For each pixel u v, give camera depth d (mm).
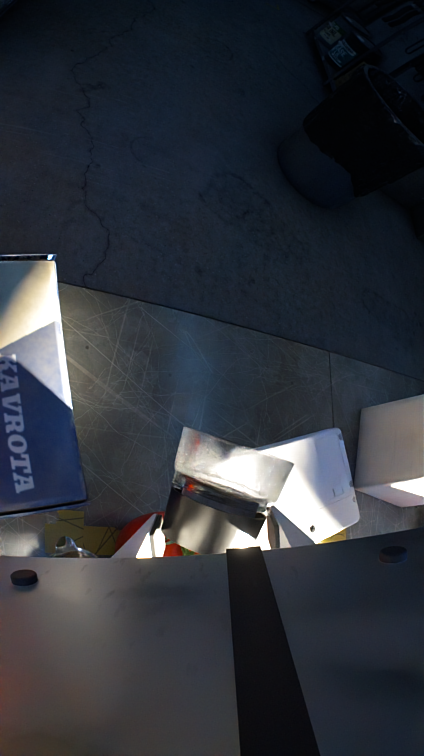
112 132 1613
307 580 84
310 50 2820
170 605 78
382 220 2502
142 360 344
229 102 2044
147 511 320
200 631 68
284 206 2033
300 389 422
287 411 408
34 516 278
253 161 2004
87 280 1435
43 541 277
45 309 255
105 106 1624
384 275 2347
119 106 1663
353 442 446
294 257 1977
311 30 2852
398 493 416
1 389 233
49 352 252
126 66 1743
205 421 362
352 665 52
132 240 1557
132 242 1555
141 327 350
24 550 268
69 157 1487
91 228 1480
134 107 1704
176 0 2139
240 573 90
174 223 1670
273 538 188
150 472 328
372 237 2382
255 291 1804
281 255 1935
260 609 72
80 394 313
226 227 1804
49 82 1500
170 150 1748
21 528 271
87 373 319
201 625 70
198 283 1665
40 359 248
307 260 2020
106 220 1518
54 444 243
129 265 1529
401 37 2360
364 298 2188
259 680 51
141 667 57
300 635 63
